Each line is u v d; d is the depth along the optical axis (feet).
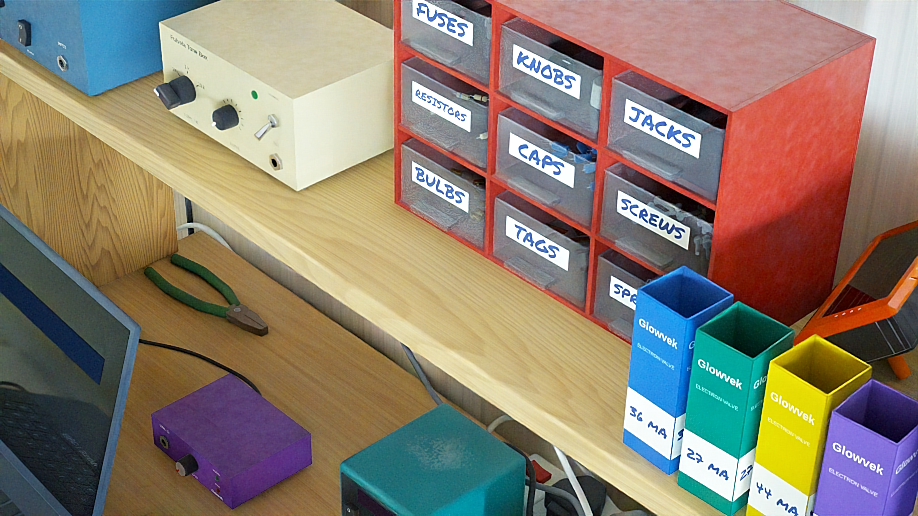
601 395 3.533
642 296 3.183
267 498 5.118
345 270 3.900
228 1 4.443
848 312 3.509
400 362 5.813
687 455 3.244
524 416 3.535
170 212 6.107
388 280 3.869
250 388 5.331
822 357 3.085
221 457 5.053
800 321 3.766
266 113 4.115
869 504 2.923
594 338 3.699
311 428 5.396
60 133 5.601
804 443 3.018
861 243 4.052
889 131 3.860
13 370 5.077
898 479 2.897
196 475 5.142
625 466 3.349
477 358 3.631
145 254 6.109
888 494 2.888
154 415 5.211
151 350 5.722
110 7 4.450
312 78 4.093
